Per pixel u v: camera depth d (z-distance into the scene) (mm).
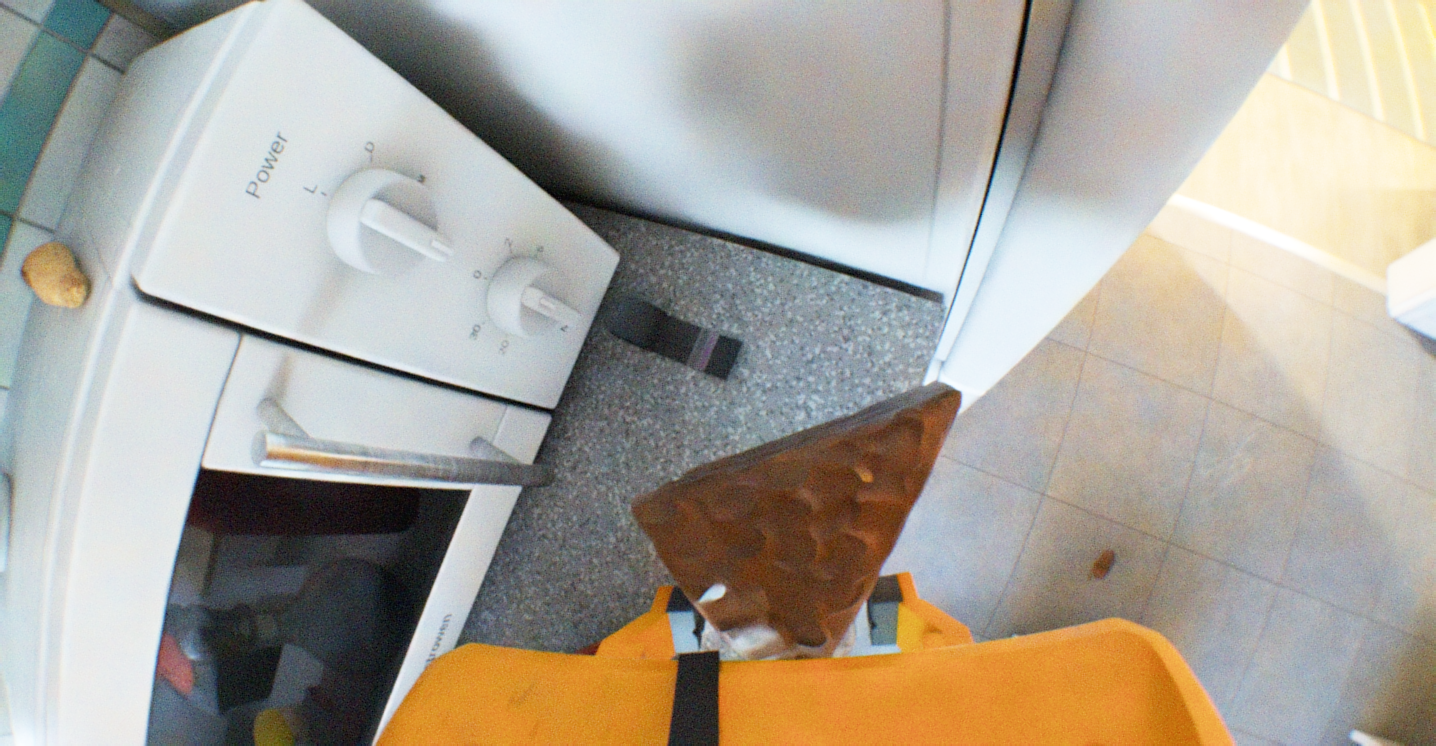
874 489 137
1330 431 574
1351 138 605
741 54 168
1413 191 488
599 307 380
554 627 332
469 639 358
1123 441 827
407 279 231
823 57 150
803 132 198
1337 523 521
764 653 149
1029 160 156
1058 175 142
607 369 365
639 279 371
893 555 994
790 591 147
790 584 147
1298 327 656
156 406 154
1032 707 83
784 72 167
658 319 336
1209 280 789
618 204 398
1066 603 802
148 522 158
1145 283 865
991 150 152
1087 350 905
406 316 237
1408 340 478
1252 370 704
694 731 99
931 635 124
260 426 191
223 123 148
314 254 191
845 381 294
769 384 313
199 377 165
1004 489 925
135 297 145
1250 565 618
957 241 218
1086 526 824
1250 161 763
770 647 148
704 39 168
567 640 326
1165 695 67
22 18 261
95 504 139
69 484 147
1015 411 952
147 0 302
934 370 512
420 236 191
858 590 139
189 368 162
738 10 147
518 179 266
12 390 290
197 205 149
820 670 116
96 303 164
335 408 219
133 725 156
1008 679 93
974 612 885
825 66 154
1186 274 819
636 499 175
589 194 404
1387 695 323
